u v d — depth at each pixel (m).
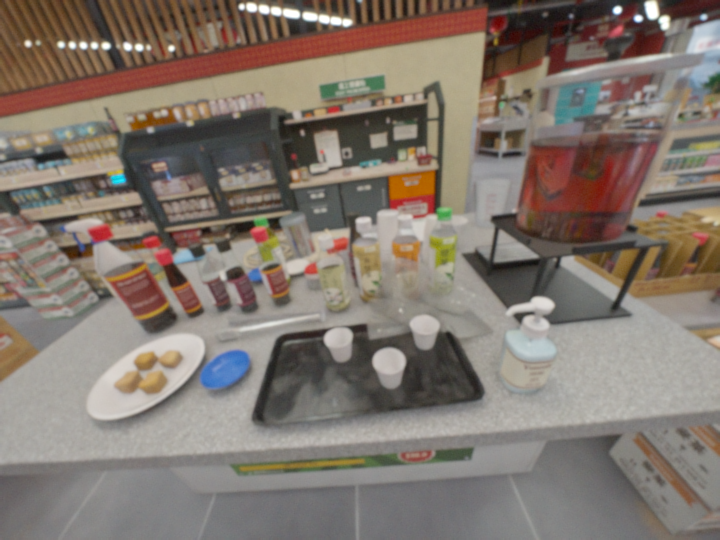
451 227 0.754
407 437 0.350
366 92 2.240
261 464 0.921
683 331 0.435
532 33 7.912
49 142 2.123
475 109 2.350
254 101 2.019
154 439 0.393
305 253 0.878
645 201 3.008
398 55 2.144
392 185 2.187
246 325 0.612
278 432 0.379
